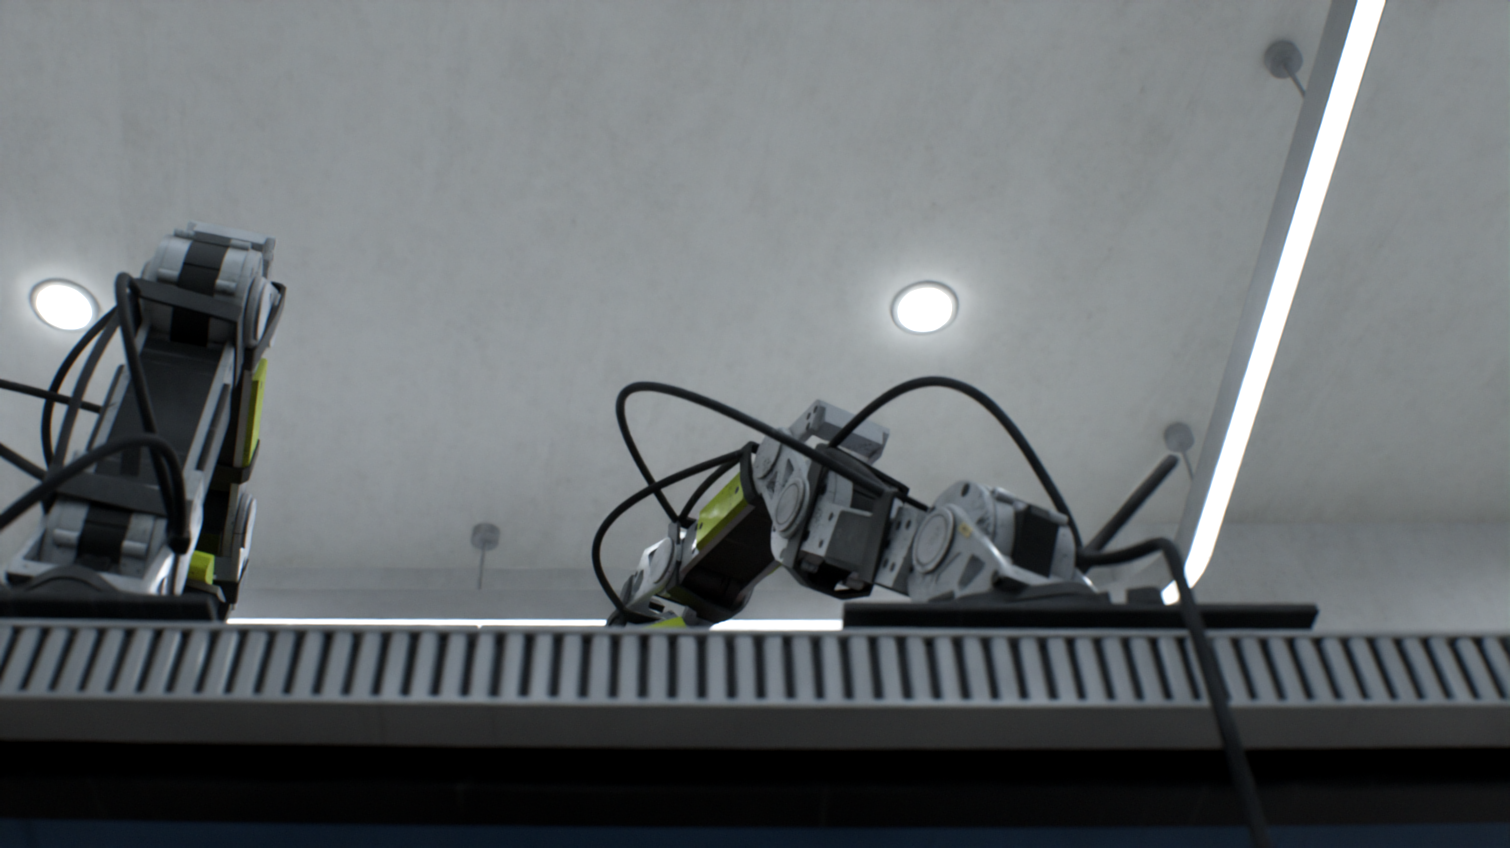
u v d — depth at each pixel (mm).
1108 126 2876
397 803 670
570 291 3107
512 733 660
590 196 2958
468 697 649
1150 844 756
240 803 669
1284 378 3295
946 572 892
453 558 3616
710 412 3329
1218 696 625
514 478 3448
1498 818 696
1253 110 2857
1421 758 691
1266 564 3489
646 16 2711
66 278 3060
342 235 3006
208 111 2817
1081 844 754
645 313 3148
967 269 3089
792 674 669
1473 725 671
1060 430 3382
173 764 667
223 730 656
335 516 3517
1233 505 3547
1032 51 2770
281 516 3514
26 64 2743
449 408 3308
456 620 3328
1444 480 3507
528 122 2848
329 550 3591
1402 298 3156
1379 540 3553
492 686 659
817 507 1103
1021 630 687
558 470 3434
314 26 2709
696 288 3108
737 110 2840
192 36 2716
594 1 2690
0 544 3560
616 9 2701
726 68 2782
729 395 3298
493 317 3147
